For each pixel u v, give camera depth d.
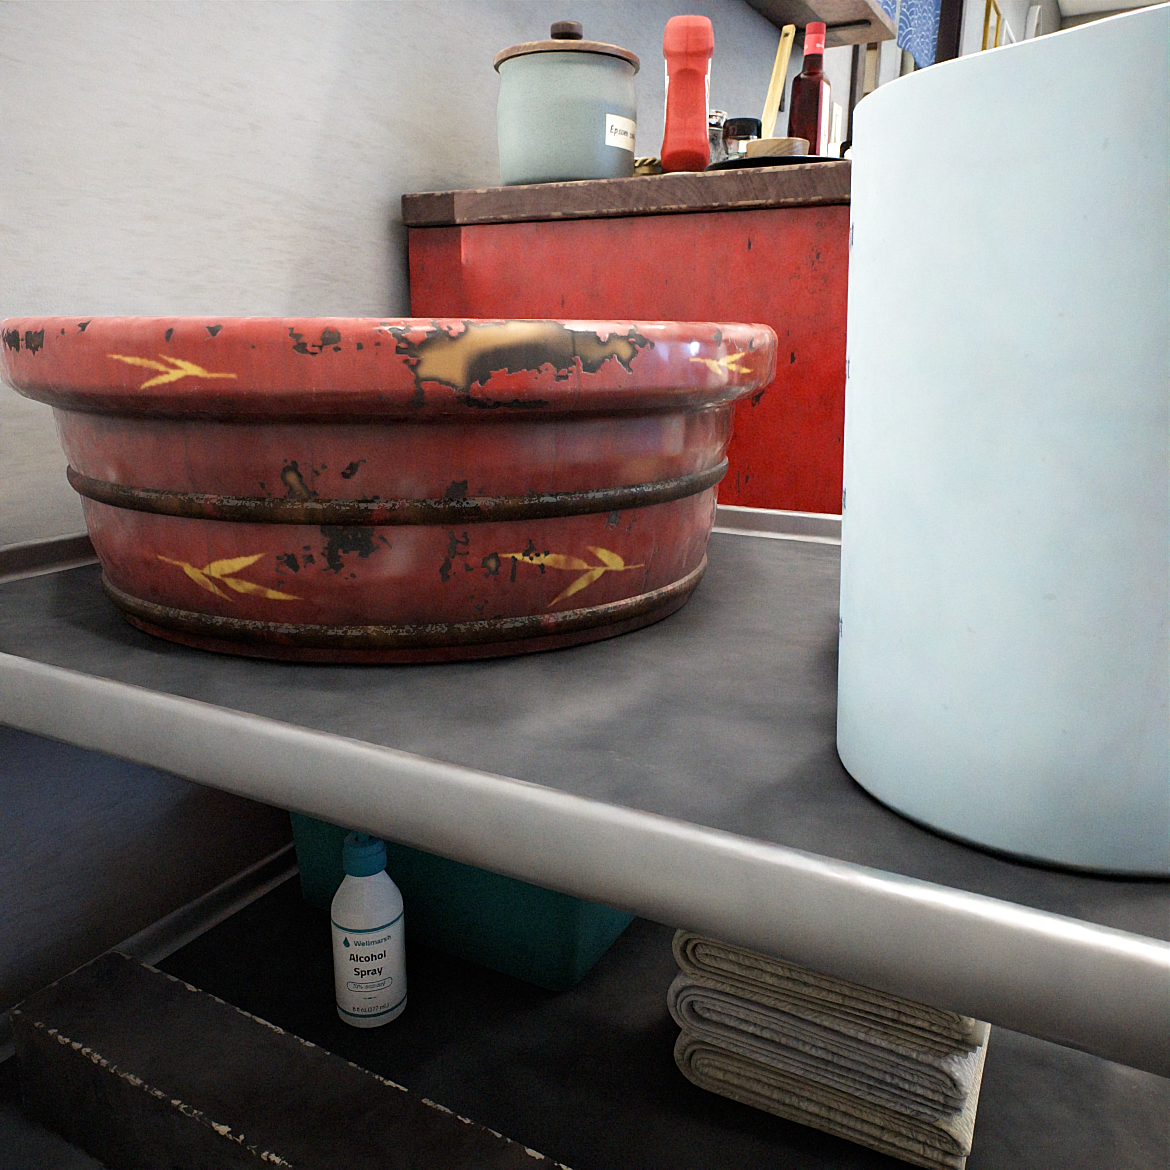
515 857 0.324
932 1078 0.587
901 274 0.305
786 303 0.877
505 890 0.770
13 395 0.717
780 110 2.030
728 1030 0.649
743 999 0.640
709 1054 0.663
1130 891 0.301
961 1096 0.581
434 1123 0.544
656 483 0.522
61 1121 0.631
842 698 0.376
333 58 0.948
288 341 0.417
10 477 0.723
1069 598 0.282
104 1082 0.593
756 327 0.542
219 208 0.854
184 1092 0.566
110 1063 0.588
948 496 0.303
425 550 0.475
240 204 0.873
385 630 0.488
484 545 0.481
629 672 0.492
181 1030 0.616
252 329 0.419
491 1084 0.682
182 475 0.473
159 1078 0.577
